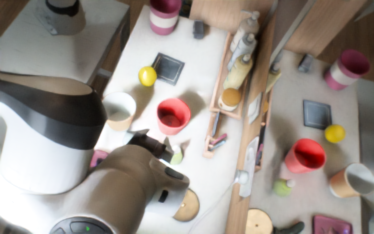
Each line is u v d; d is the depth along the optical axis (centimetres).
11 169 32.2
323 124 45.9
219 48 120.8
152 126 101.6
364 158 34.3
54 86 31.8
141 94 106.0
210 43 121.1
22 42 122.5
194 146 101.1
